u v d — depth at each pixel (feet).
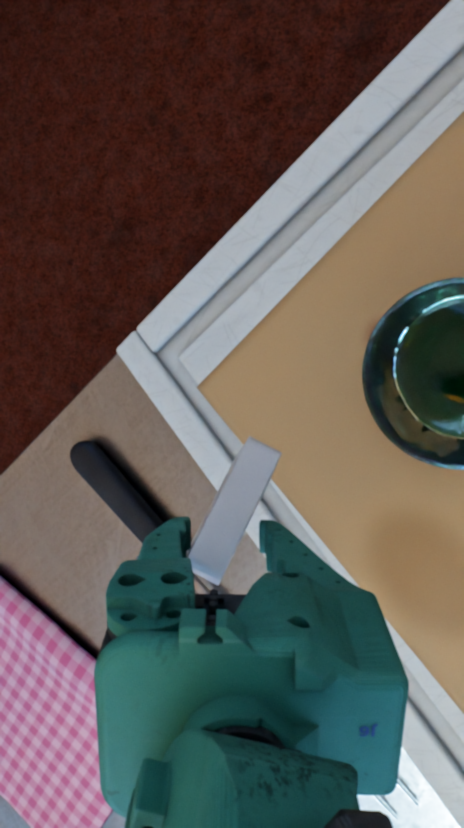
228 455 1.279
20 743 1.760
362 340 1.124
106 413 1.507
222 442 1.294
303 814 0.272
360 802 1.352
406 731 1.183
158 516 1.481
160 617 0.437
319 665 0.395
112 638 0.439
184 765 0.320
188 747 0.325
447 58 1.010
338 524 1.188
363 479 1.156
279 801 0.275
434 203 1.043
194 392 1.307
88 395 1.523
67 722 1.670
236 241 1.203
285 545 0.630
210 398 1.270
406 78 1.037
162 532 0.657
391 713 0.410
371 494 1.153
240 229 1.196
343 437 1.162
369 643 0.439
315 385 1.172
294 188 1.142
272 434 1.222
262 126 4.199
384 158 1.069
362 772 0.424
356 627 0.456
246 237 1.193
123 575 0.472
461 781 1.151
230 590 1.423
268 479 0.663
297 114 4.089
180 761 0.328
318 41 3.972
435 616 1.131
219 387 1.258
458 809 1.159
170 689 0.404
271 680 0.402
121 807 0.431
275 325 1.190
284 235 1.181
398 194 1.066
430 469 1.102
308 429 1.189
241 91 4.230
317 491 1.197
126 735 0.414
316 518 1.205
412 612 1.148
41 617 1.651
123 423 1.490
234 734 0.384
